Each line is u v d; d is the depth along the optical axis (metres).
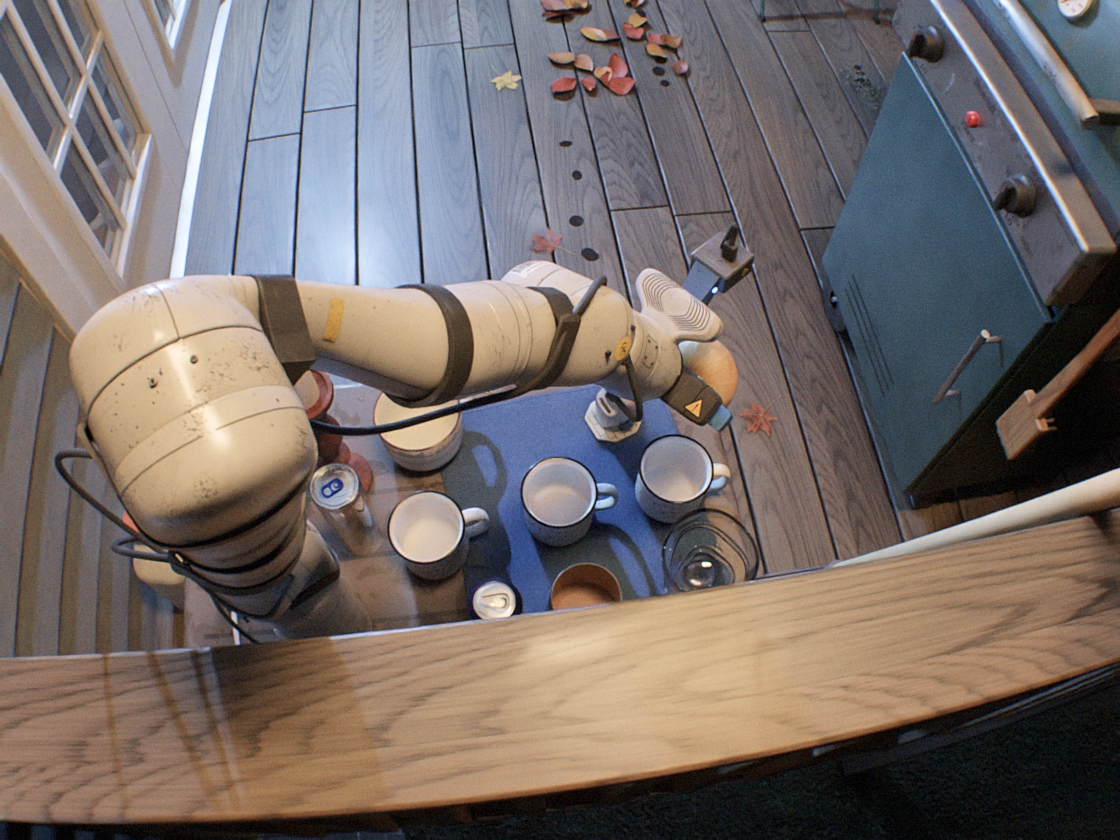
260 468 0.334
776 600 0.618
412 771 0.557
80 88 1.437
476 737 0.570
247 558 0.471
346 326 0.437
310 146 2.120
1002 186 0.990
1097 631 0.601
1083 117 0.831
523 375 0.550
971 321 1.252
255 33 2.358
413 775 0.556
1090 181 0.932
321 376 0.914
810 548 1.635
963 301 1.268
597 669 0.593
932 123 1.266
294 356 0.388
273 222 1.999
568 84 2.222
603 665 0.595
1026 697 0.924
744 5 2.437
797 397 1.791
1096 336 0.967
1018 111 1.004
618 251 1.984
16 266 1.161
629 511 1.088
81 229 1.421
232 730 0.565
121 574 1.425
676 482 1.100
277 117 2.174
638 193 2.049
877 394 1.638
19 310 1.160
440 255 1.952
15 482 1.096
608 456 1.124
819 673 0.592
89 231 1.455
